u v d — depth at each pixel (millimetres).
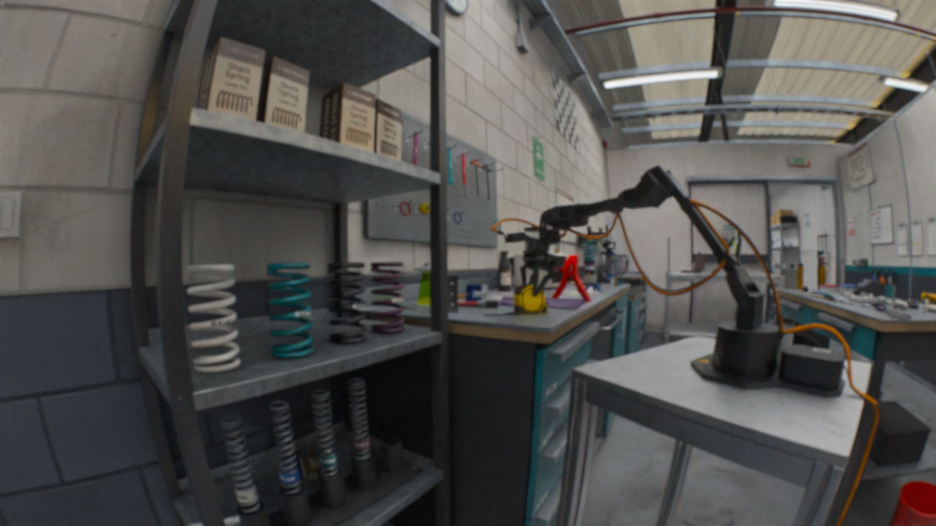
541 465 795
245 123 416
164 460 568
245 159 522
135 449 542
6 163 300
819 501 206
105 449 481
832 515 657
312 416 969
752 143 3802
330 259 1026
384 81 1173
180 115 338
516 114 2155
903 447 516
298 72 574
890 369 1706
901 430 548
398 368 997
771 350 432
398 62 848
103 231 508
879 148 1854
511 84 2093
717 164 4162
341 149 562
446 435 838
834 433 232
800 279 1848
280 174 640
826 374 330
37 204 376
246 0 512
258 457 793
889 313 651
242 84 476
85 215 471
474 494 867
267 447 835
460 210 1571
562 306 1062
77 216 456
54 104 369
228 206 755
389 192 880
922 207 1241
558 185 2866
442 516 840
